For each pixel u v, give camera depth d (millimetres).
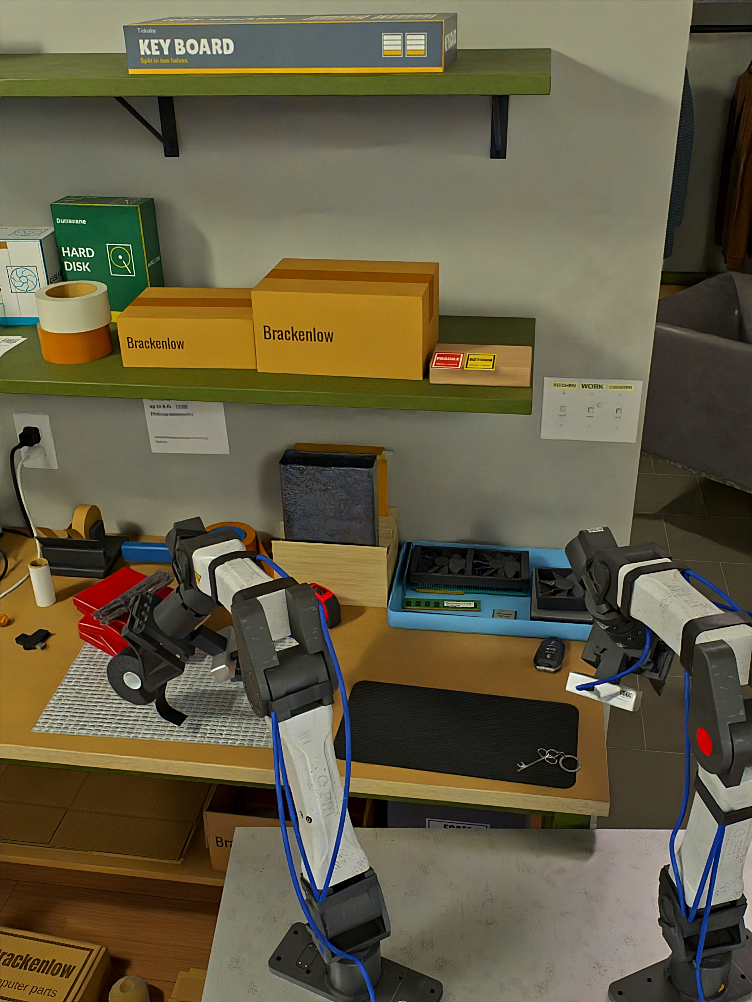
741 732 939
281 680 1066
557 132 1494
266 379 1417
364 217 1598
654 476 3760
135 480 1904
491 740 1422
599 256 1572
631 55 1429
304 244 1634
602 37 1424
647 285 1582
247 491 1878
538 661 1565
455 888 1278
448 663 1582
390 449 1790
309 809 1086
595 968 1174
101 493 1930
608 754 2472
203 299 1504
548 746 1408
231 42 1202
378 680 1549
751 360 2892
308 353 1414
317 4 1460
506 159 1523
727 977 1139
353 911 1100
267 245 1644
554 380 1676
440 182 1554
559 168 1518
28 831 1937
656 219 1532
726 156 3906
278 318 1397
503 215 1564
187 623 1340
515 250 1587
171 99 1547
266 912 1252
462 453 1772
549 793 1334
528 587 1748
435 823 1732
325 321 1386
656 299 1590
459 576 1730
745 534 3377
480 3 1427
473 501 1815
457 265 1613
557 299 1614
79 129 1600
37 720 1484
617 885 1277
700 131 4010
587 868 1301
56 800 2007
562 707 1480
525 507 1805
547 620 1637
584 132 1488
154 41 1217
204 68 1222
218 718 1478
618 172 1508
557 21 1423
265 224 1628
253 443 1827
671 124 1465
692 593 1052
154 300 1504
